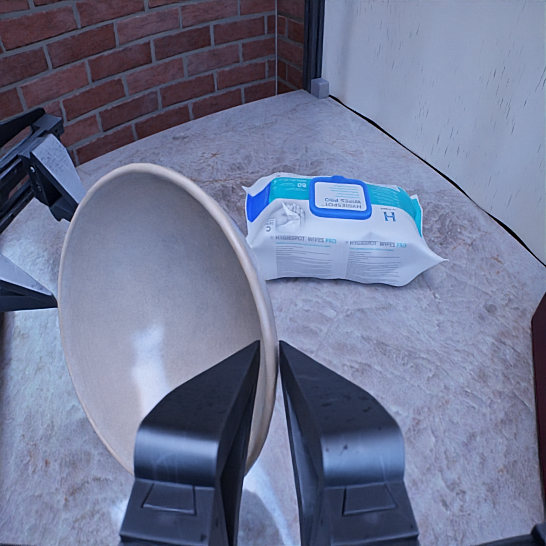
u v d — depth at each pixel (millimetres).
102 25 841
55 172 184
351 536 56
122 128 1051
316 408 81
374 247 416
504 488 276
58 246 506
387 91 708
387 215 427
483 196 563
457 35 501
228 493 93
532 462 289
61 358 374
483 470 291
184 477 64
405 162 666
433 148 644
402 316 422
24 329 397
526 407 329
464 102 543
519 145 468
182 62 1055
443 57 544
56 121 216
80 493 276
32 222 550
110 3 818
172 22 959
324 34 809
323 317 423
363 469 65
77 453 302
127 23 879
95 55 875
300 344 398
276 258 431
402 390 357
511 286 452
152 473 64
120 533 53
